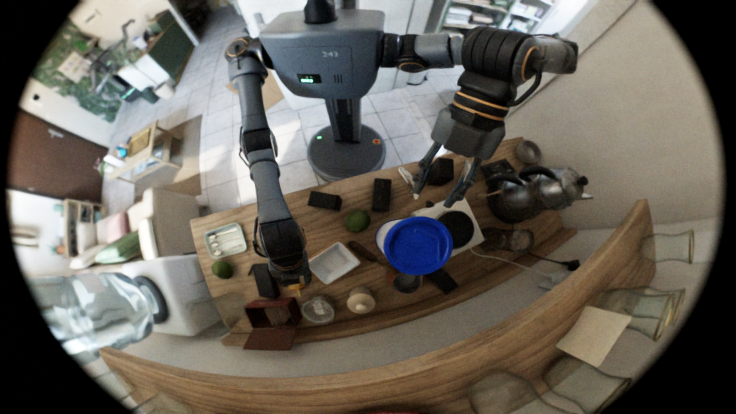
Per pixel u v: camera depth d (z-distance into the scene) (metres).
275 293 0.438
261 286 0.446
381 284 0.487
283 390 0.081
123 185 1.365
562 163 0.521
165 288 0.358
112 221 0.773
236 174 1.457
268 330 0.366
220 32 2.184
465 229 0.475
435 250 0.313
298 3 0.640
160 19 1.070
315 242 0.514
